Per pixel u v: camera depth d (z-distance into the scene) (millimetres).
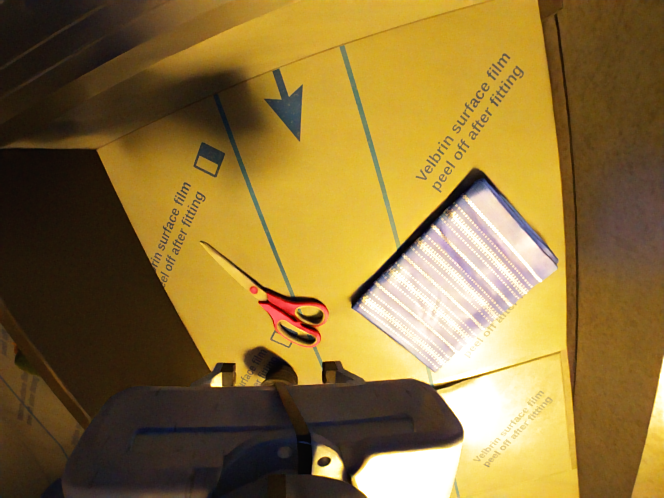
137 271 350
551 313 392
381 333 407
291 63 297
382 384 184
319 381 439
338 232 359
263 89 306
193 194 347
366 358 422
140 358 316
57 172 271
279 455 114
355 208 349
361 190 342
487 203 325
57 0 134
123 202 352
